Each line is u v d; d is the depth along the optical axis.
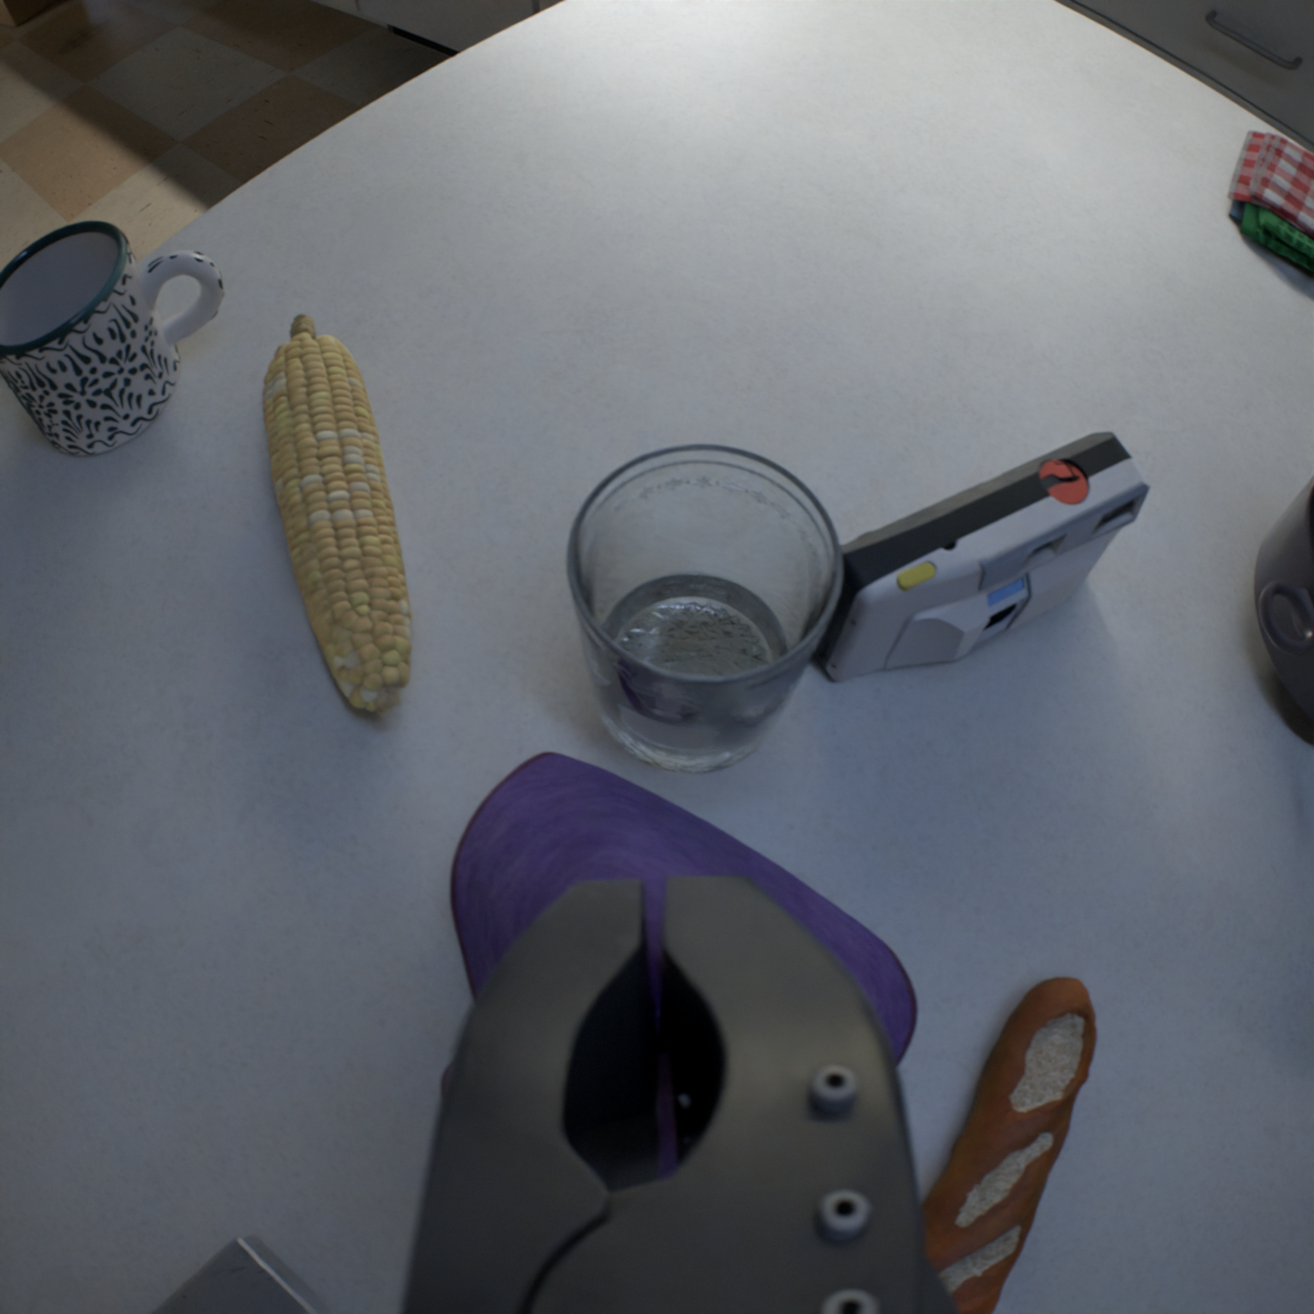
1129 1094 0.313
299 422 0.385
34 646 0.393
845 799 0.366
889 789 0.367
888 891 0.351
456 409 0.442
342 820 0.362
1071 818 0.361
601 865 0.245
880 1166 0.112
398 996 0.335
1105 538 0.360
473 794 0.367
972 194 0.511
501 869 0.291
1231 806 0.360
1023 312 0.471
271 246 0.494
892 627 0.349
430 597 0.402
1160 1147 0.303
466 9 1.616
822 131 0.533
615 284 0.475
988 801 0.364
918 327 0.464
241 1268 0.273
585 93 0.549
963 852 0.356
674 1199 0.111
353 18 2.023
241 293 0.479
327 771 0.370
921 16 0.607
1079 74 0.584
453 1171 0.116
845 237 0.491
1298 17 0.703
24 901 0.344
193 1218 0.294
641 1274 0.101
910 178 0.515
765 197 0.504
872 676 0.386
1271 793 0.362
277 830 0.360
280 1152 0.308
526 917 0.263
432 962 0.340
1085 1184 0.299
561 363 0.453
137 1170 0.301
